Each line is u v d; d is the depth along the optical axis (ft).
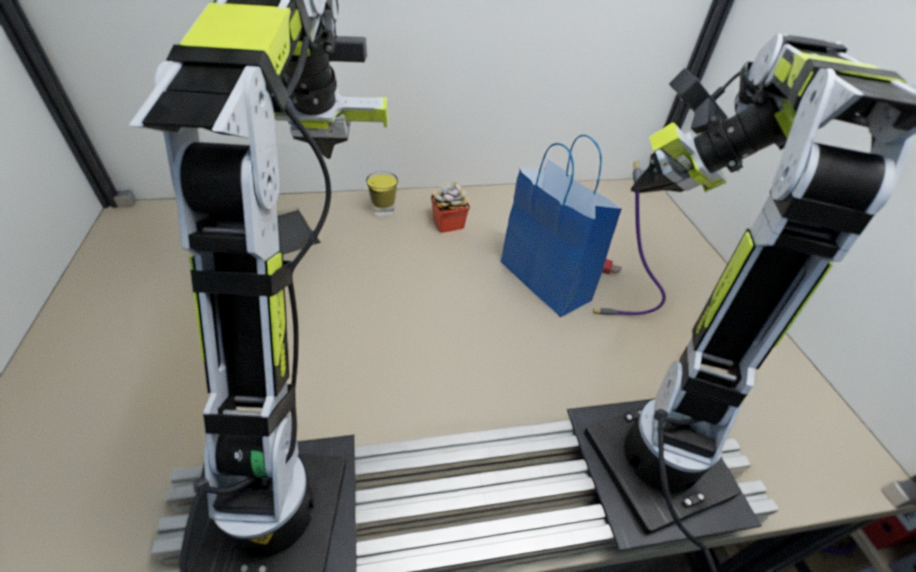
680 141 1.930
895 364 2.253
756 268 1.535
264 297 1.343
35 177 2.702
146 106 1.054
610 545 1.906
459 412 2.343
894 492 2.112
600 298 2.974
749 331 1.657
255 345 1.503
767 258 1.507
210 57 1.164
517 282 3.038
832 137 2.476
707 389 1.655
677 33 3.233
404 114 3.323
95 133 3.078
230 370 1.513
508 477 1.986
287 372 1.531
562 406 2.399
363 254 3.151
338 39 2.053
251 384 1.548
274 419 1.449
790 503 2.106
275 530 1.551
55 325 2.592
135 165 3.268
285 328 1.486
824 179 1.210
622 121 3.640
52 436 2.143
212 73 1.153
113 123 3.053
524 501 1.942
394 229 3.362
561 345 2.684
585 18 3.069
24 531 1.861
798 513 2.076
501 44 3.098
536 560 1.886
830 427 2.396
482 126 3.482
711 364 1.777
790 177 1.270
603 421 2.123
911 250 2.149
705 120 2.095
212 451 1.445
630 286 3.068
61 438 2.138
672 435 1.767
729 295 1.509
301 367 2.482
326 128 2.027
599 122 3.614
